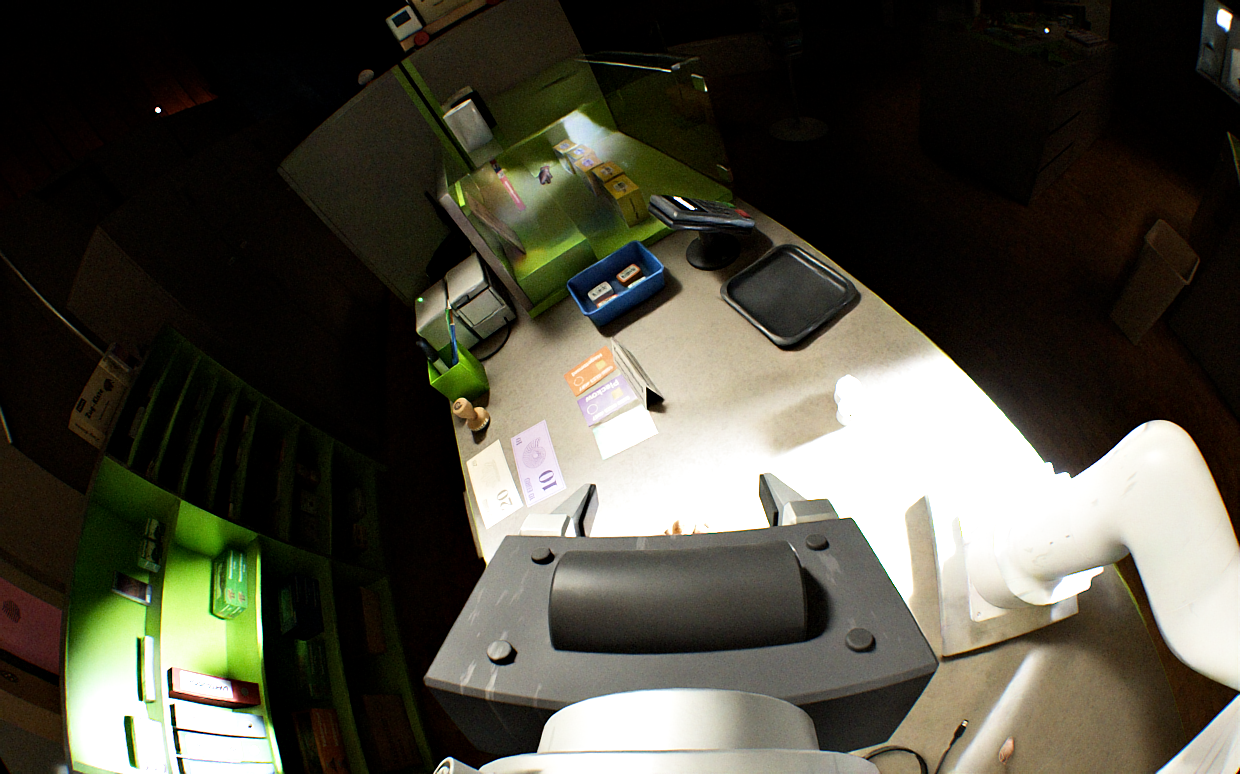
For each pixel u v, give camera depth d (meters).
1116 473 0.121
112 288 0.772
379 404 2.485
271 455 1.582
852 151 2.171
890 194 1.864
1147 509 0.089
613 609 0.076
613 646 0.074
